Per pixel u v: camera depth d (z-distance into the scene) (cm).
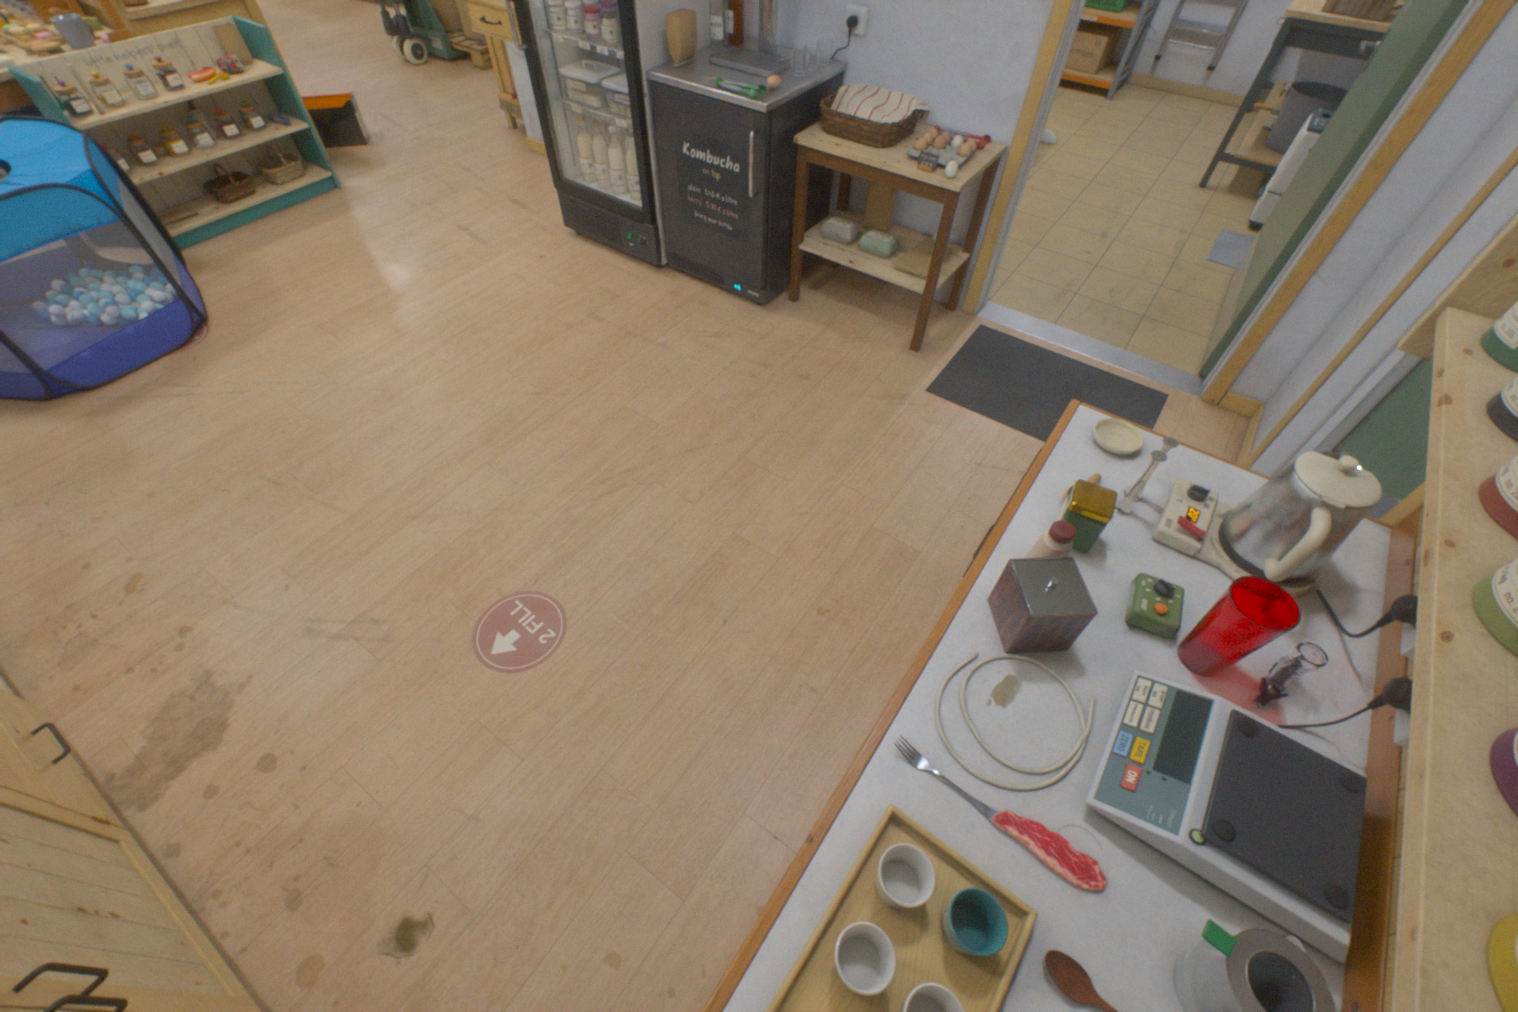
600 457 250.0
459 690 189.6
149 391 270.3
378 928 152.3
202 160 329.5
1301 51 454.6
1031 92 242.2
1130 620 102.8
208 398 268.1
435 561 218.3
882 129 248.4
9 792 130.1
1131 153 435.3
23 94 296.9
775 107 247.8
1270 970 69.3
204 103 341.5
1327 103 359.8
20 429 255.1
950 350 295.8
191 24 333.6
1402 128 193.3
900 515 233.9
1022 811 86.0
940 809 86.0
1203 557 111.3
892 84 270.1
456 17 526.6
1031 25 230.6
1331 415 209.5
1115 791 84.0
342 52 540.9
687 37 258.8
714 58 267.6
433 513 231.4
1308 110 365.7
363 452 249.9
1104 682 97.7
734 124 256.3
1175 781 83.0
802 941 76.5
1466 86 182.1
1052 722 93.7
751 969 74.7
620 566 218.1
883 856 76.4
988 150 255.0
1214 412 271.5
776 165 266.9
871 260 287.2
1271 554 104.0
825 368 286.3
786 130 261.4
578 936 151.9
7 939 97.9
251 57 348.5
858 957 74.5
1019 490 122.0
